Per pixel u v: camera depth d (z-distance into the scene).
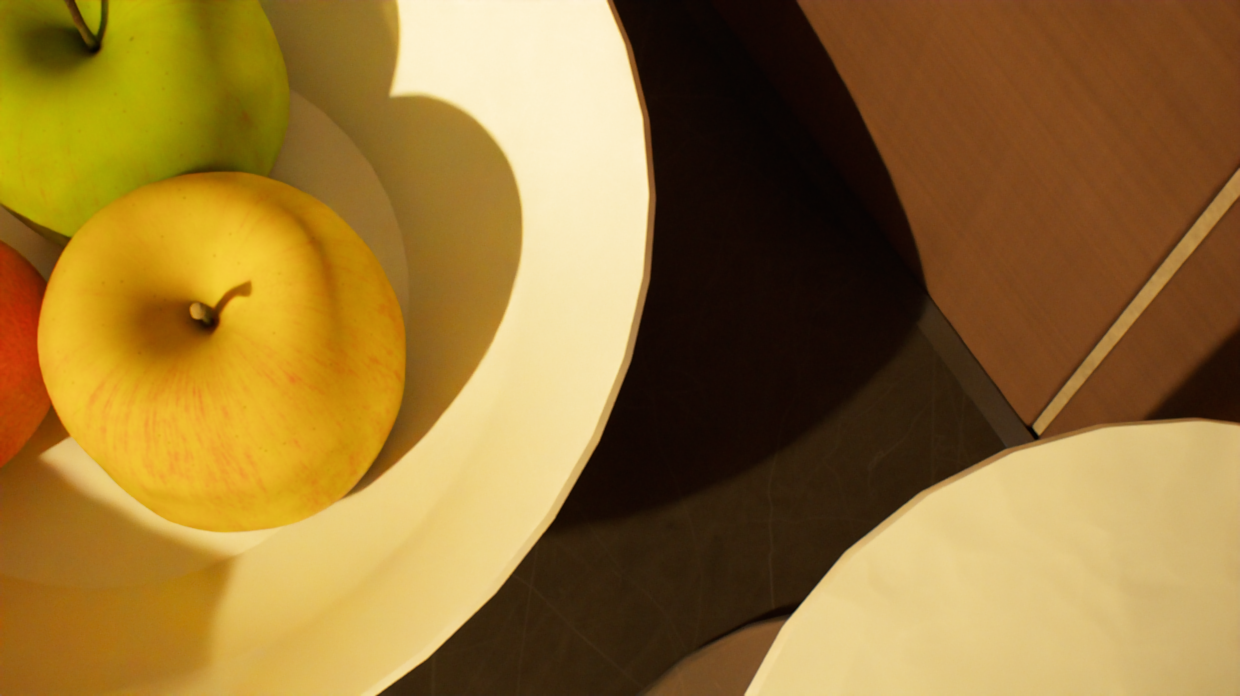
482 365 0.407
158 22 0.388
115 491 0.420
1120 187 0.339
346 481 0.394
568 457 0.357
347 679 0.346
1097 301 0.373
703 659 0.421
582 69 0.396
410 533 0.388
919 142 0.410
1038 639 0.191
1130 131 0.325
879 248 0.460
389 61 0.439
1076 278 0.376
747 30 0.469
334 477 0.387
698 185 0.469
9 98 0.382
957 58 0.371
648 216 0.372
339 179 0.447
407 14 0.433
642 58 0.481
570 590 0.433
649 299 0.458
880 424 0.448
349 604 0.377
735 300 0.458
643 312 0.457
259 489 0.374
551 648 0.428
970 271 0.423
